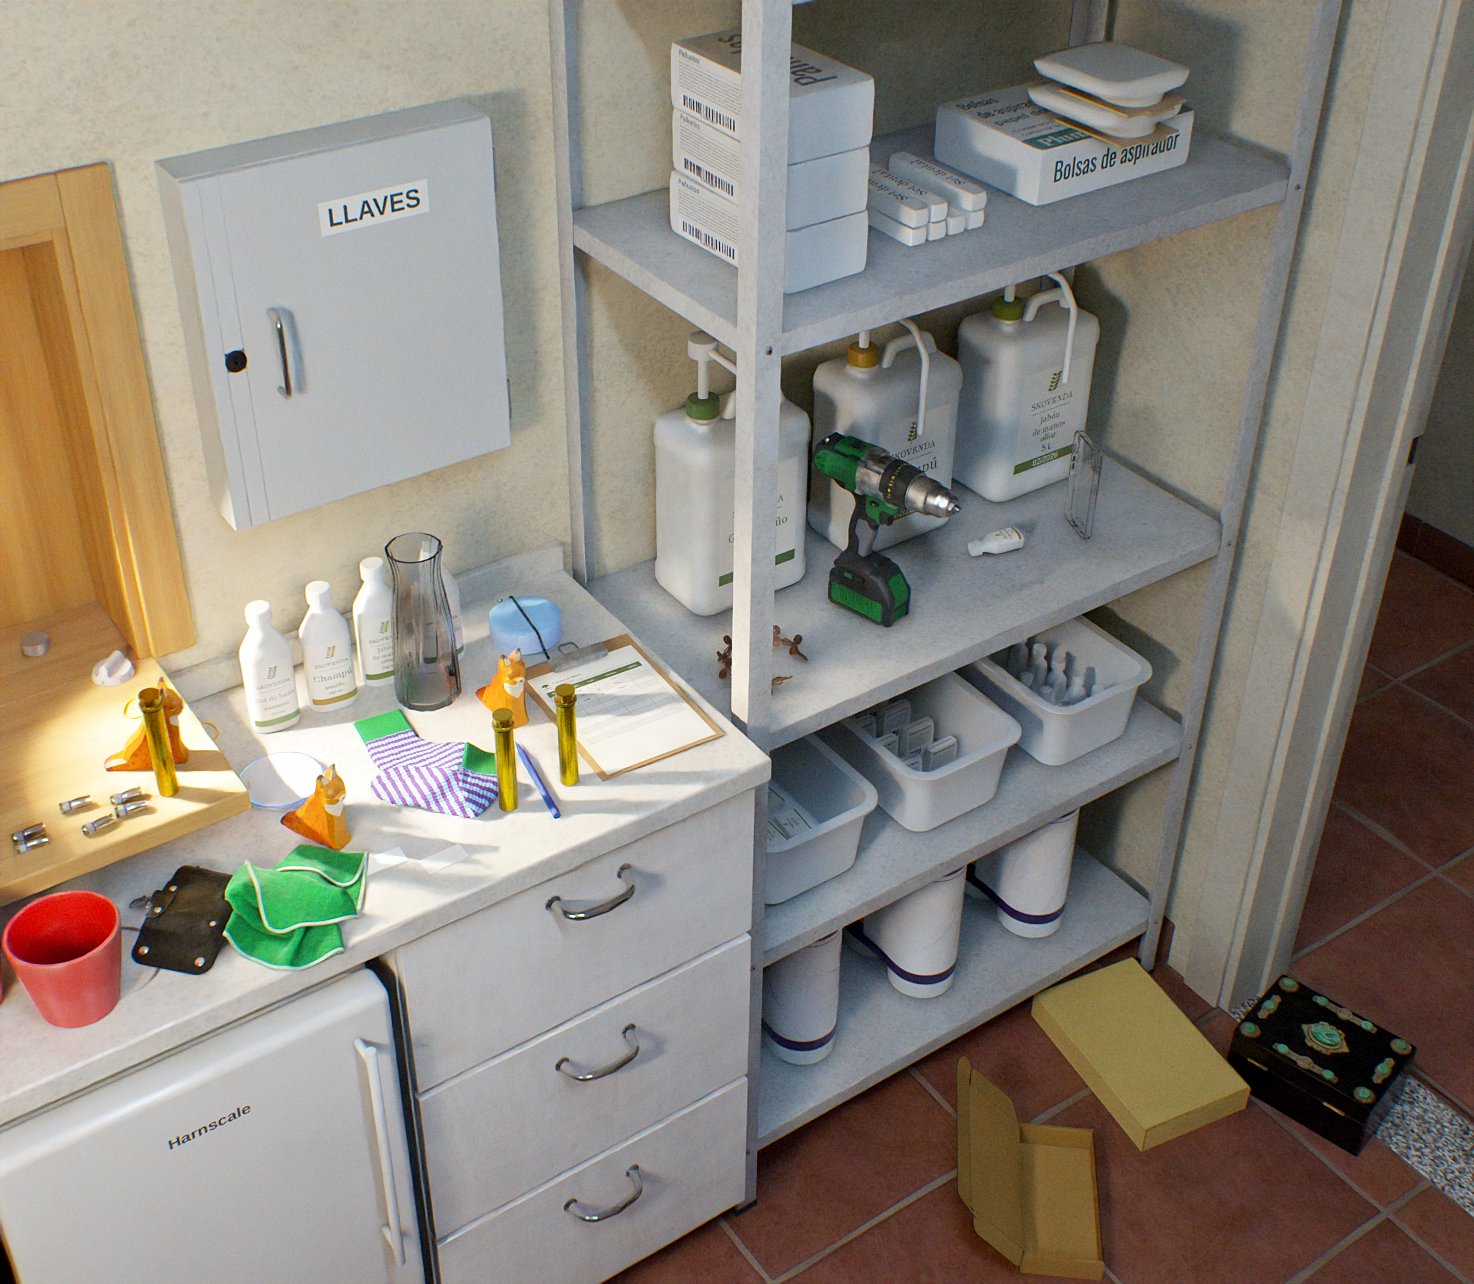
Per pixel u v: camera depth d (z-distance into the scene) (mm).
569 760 2040
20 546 2150
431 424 2126
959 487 2699
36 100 1771
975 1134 2661
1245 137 2422
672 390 2417
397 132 1940
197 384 1988
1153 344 2683
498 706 2149
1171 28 2470
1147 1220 2677
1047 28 2504
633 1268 2604
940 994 2853
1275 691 2677
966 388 2620
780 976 2643
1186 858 2982
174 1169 1856
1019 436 2605
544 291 2223
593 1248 2405
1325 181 2335
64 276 1866
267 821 2008
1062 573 2508
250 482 2021
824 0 2262
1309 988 2916
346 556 2237
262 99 1903
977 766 2596
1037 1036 2972
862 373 2425
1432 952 3136
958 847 2589
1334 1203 2704
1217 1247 2639
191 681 2170
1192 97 2477
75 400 1988
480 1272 2284
